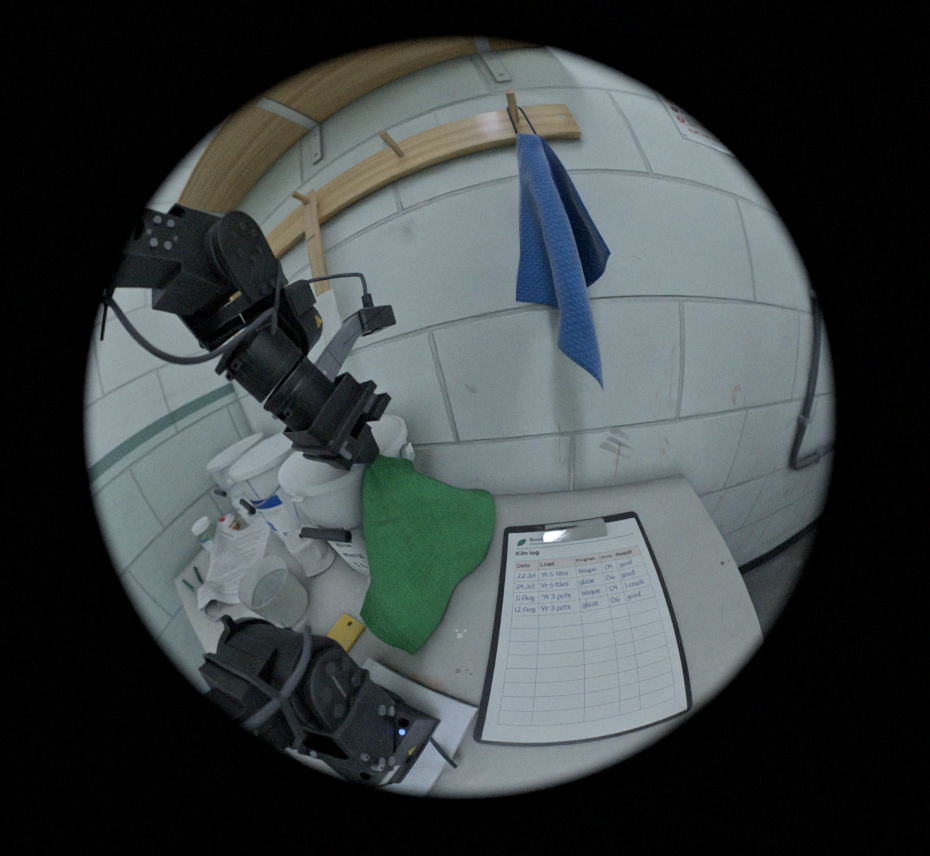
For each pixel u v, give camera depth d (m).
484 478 0.447
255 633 0.075
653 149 0.127
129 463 0.198
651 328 0.265
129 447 0.204
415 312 0.348
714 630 0.091
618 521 0.304
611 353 0.299
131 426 0.215
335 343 0.196
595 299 0.275
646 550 0.238
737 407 0.249
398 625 0.199
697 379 0.265
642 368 0.292
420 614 0.213
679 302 0.233
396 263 0.320
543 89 0.121
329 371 0.194
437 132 0.192
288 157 0.236
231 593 0.256
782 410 0.196
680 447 0.317
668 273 0.221
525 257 0.275
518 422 0.382
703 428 0.289
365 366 0.410
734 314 0.196
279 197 0.287
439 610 0.231
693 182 0.128
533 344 0.326
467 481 0.460
